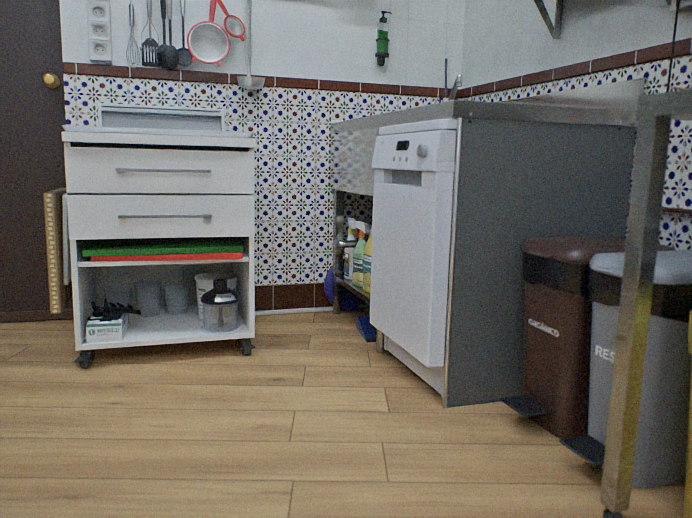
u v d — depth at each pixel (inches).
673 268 47.42
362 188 89.58
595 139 68.25
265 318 104.02
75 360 75.40
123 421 62.34
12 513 45.96
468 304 66.40
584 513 47.74
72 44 90.44
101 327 77.42
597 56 77.33
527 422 64.39
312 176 105.62
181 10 92.81
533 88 90.44
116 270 96.38
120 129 73.22
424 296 66.68
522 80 92.56
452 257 64.69
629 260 43.52
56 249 72.89
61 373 75.61
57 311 74.08
